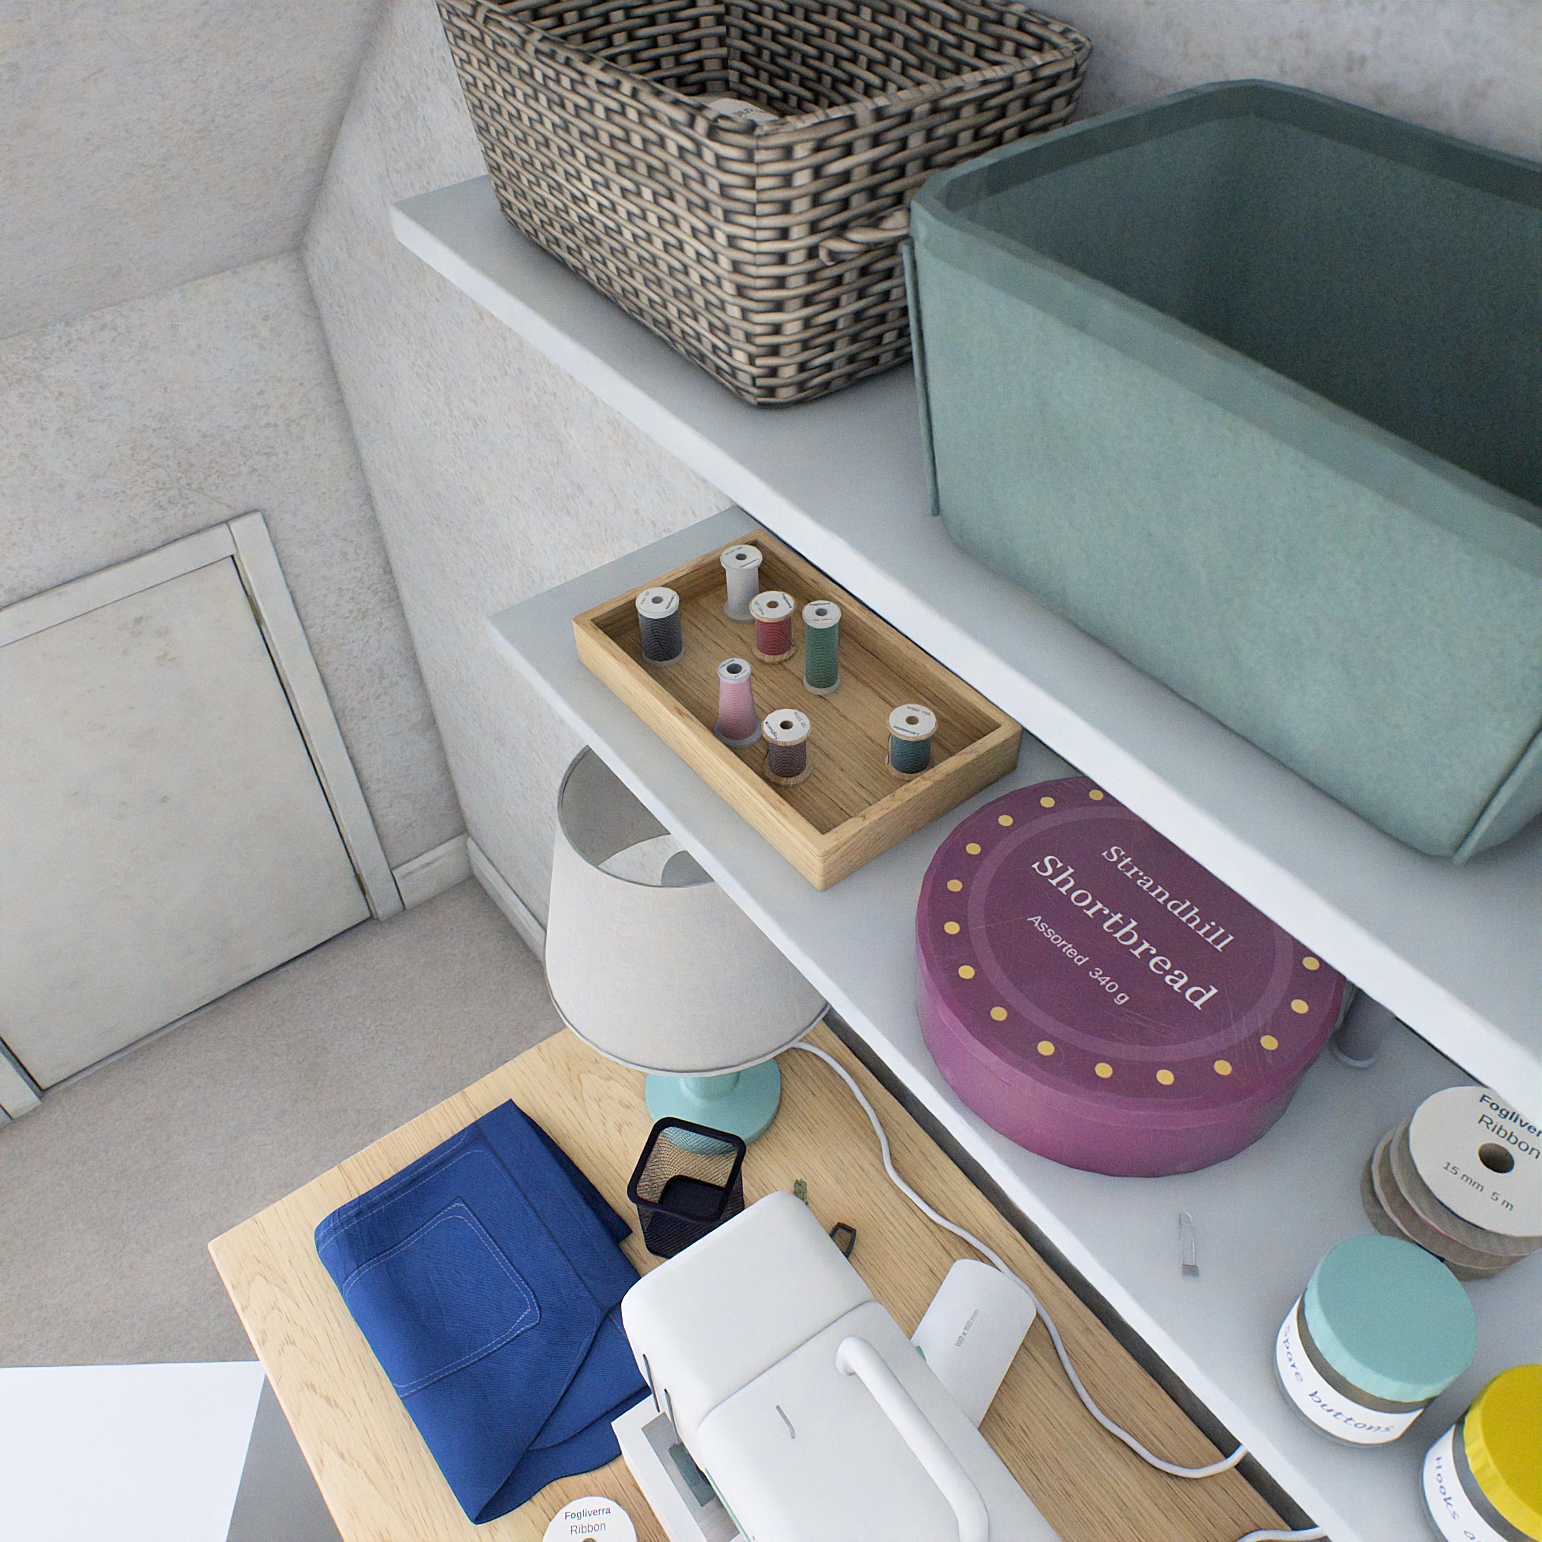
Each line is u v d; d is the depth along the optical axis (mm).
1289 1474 529
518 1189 1143
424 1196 1145
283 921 2205
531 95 559
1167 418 357
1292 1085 583
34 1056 2053
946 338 418
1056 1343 1056
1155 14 526
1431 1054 652
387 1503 996
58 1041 2064
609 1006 963
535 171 599
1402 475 306
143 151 1167
